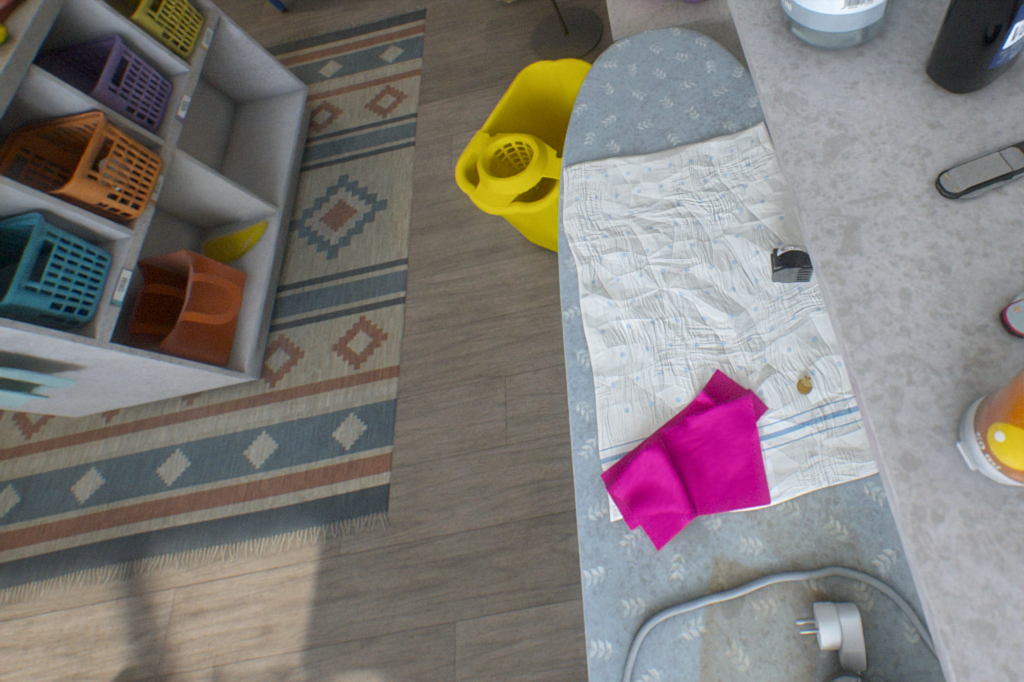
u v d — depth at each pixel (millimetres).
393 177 2065
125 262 1387
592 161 845
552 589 1372
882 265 302
